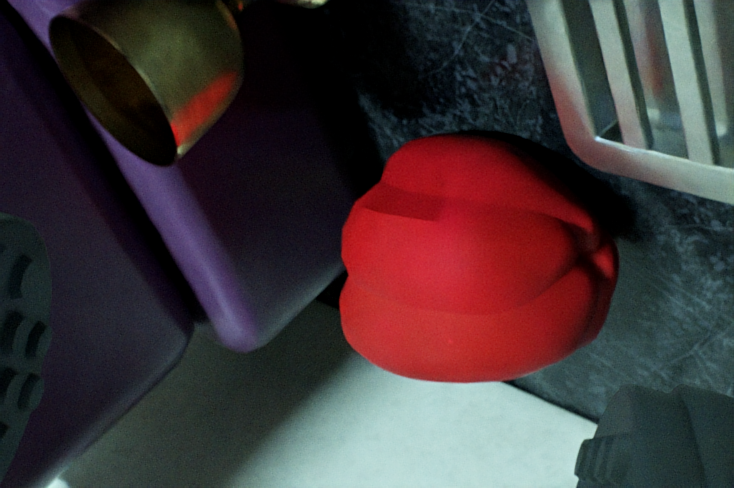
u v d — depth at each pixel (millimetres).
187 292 421
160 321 405
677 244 345
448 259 324
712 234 330
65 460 398
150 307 400
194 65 303
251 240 398
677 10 260
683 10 259
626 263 370
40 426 382
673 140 300
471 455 465
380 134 423
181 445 528
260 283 406
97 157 385
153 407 554
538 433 462
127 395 406
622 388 71
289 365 544
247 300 405
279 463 498
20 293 75
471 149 350
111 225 381
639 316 385
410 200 344
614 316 396
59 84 366
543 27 295
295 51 392
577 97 305
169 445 530
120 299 391
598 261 340
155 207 382
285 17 414
